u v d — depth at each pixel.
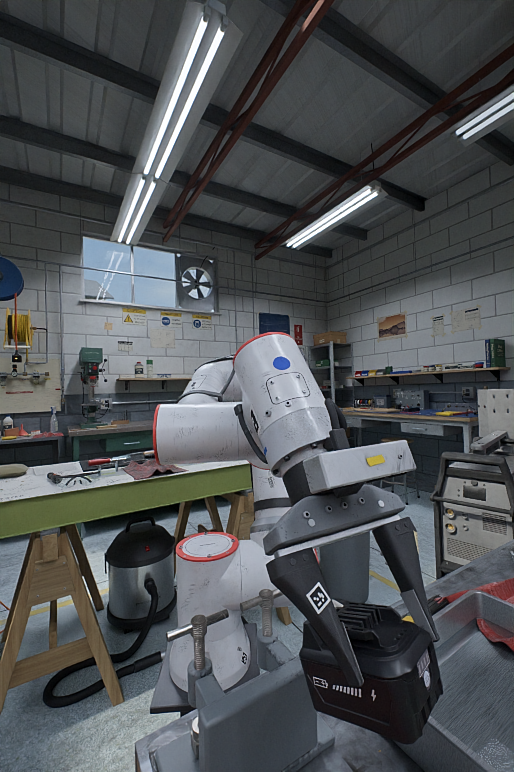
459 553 1.527
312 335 4.888
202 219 3.899
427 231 3.660
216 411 0.425
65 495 1.224
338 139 2.763
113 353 3.508
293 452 0.299
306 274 4.862
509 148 2.880
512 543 0.799
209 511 2.233
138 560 1.640
